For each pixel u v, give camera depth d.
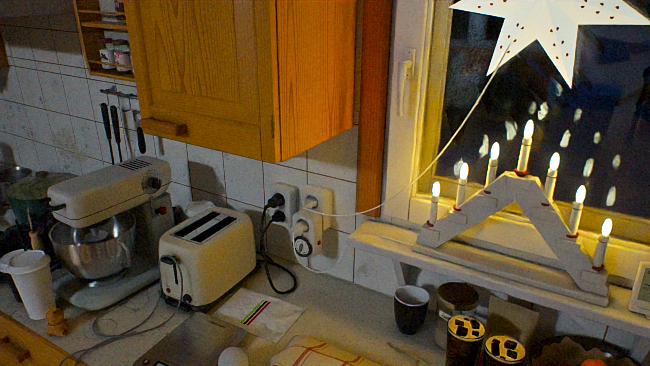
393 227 1.206
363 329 1.183
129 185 1.262
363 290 1.332
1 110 2.077
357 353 1.107
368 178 1.196
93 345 1.124
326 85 1.029
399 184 1.146
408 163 1.114
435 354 1.107
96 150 1.804
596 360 0.923
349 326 1.193
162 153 1.607
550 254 1.014
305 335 1.162
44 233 1.421
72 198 1.146
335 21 1.004
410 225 1.197
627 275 0.948
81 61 1.663
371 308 1.259
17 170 1.915
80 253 1.185
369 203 1.220
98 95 1.680
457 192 1.016
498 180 0.952
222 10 0.870
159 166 1.336
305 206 1.251
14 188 1.639
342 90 1.094
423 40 1.000
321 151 1.261
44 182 1.660
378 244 1.128
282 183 1.364
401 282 1.217
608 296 0.924
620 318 0.890
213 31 0.898
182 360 1.049
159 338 1.147
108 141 1.744
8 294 1.300
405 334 1.168
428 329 1.185
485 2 0.869
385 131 1.142
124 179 1.249
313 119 1.013
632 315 0.897
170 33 0.957
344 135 1.207
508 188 0.948
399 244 1.129
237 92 0.919
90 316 1.219
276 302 1.274
